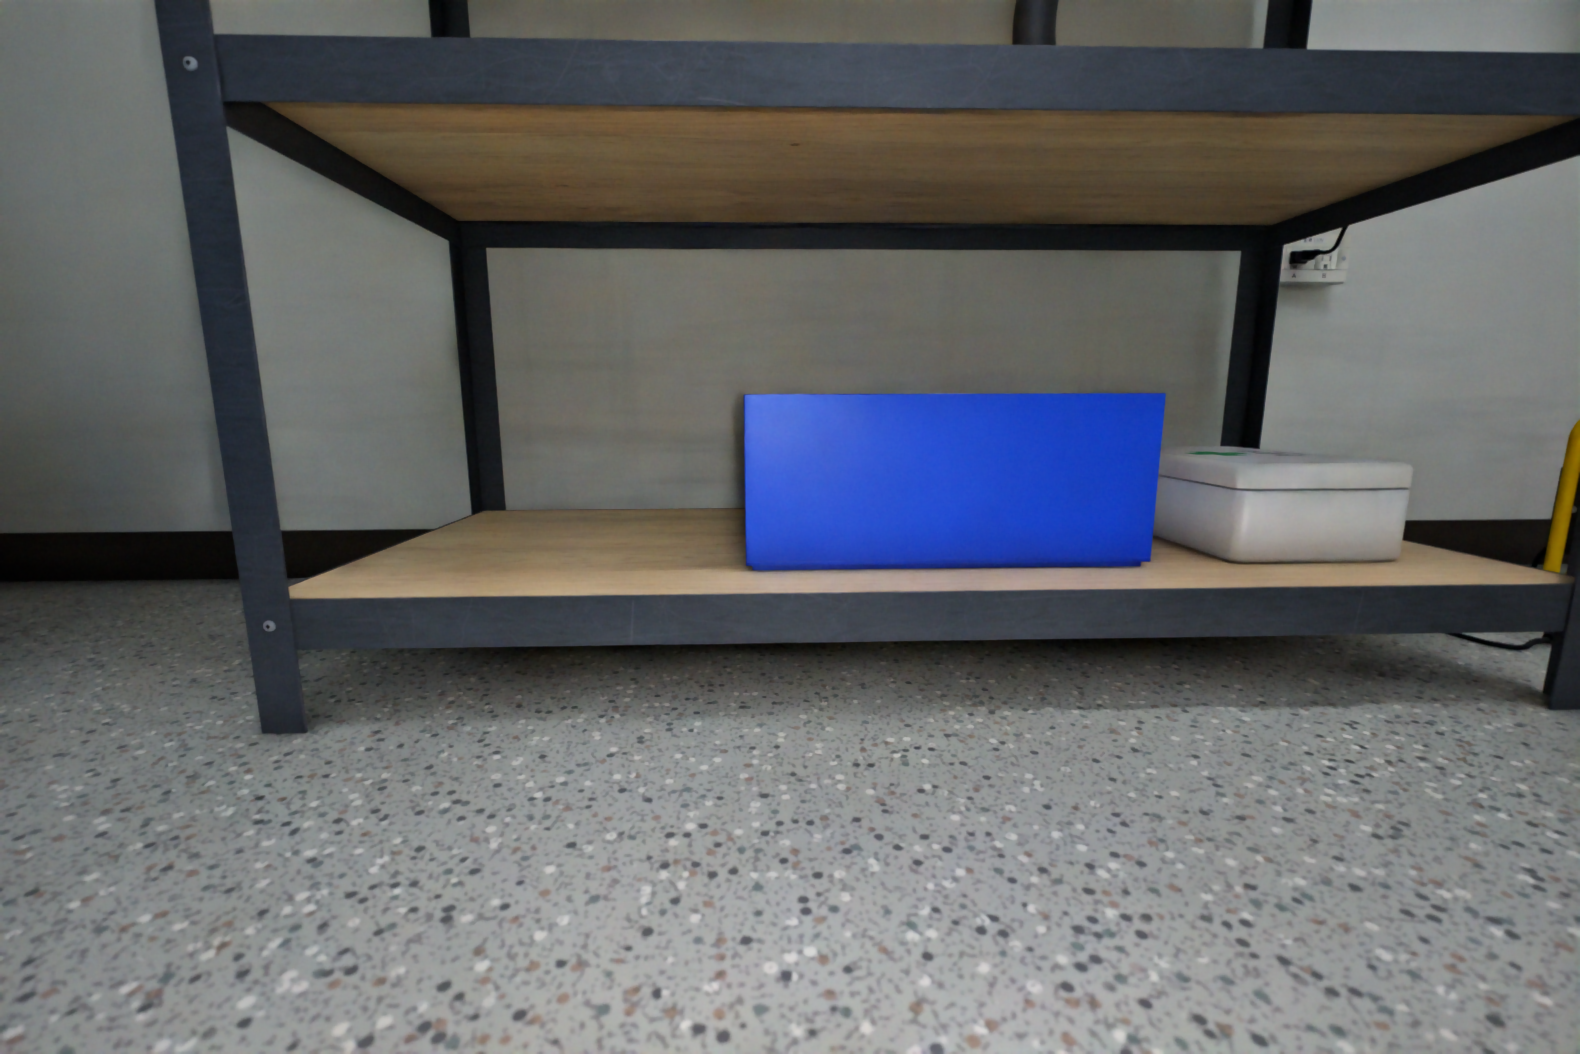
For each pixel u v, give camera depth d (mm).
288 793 505
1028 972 344
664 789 509
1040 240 1019
